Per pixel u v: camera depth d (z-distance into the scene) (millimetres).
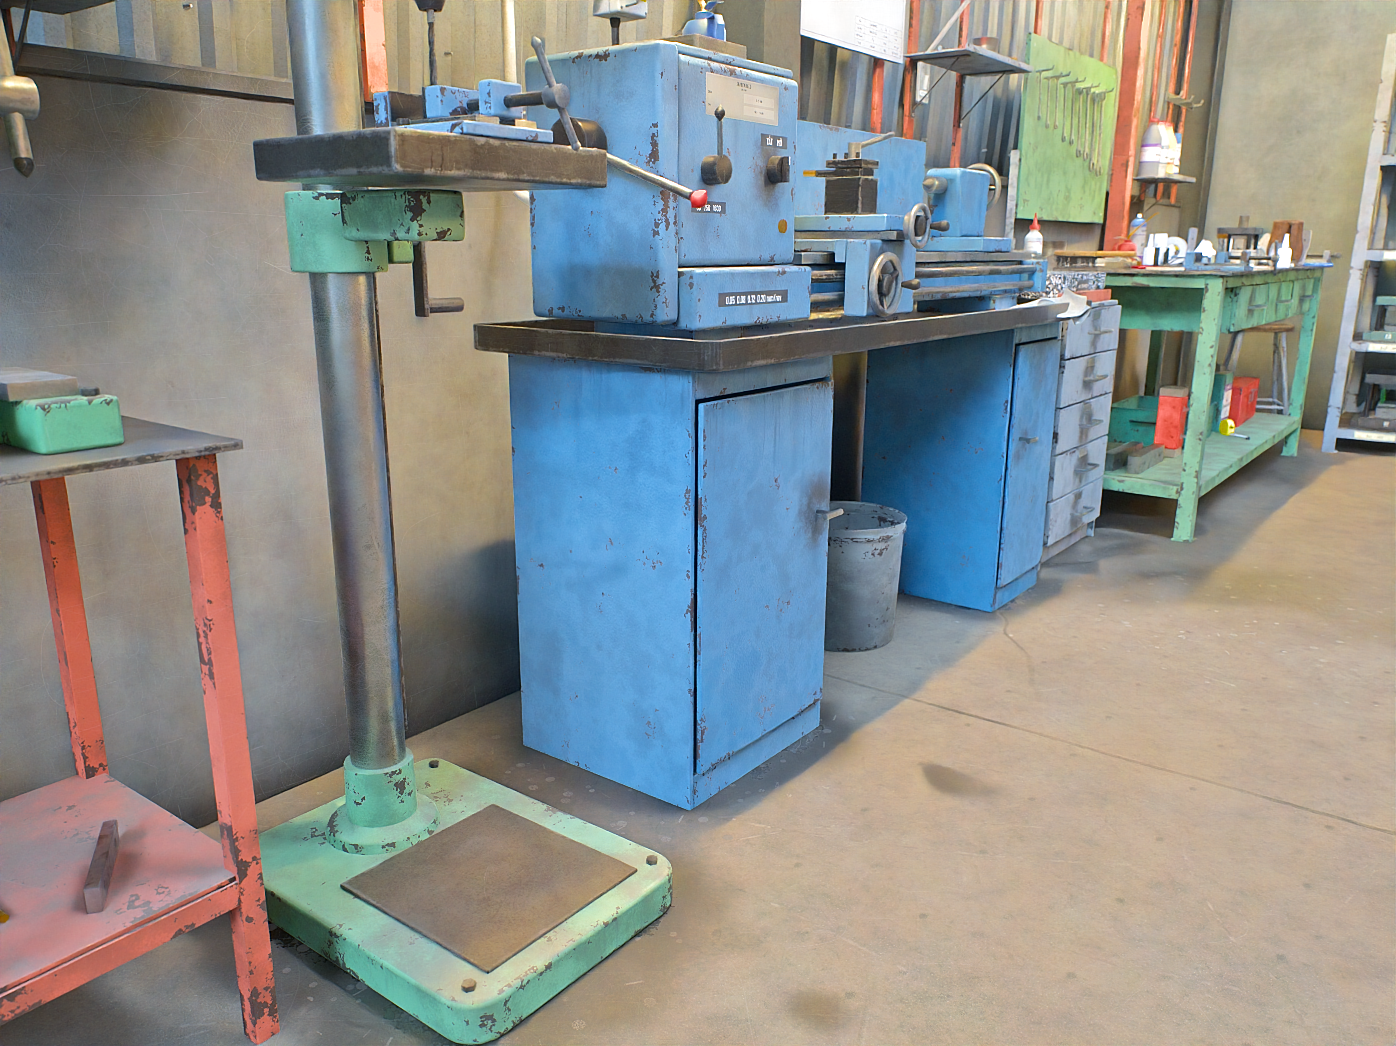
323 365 1425
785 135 1809
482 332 1810
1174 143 4899
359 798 1572
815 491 1937
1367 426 4948
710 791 1840
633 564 1761
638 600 1771
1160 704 2233
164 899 1167
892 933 1483
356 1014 1320
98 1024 1301
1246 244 4374
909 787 1883
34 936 1104
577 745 1936
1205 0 5464
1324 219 5412
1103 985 1382
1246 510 3891
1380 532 3602
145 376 1549
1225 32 5446
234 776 1185
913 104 3175
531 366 1812
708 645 1742
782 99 1786
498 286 2049
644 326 1788
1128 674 2388
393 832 1577
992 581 2767
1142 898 1567
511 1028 1294
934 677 2364
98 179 1458
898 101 3394
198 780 1717
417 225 1262
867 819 1777
